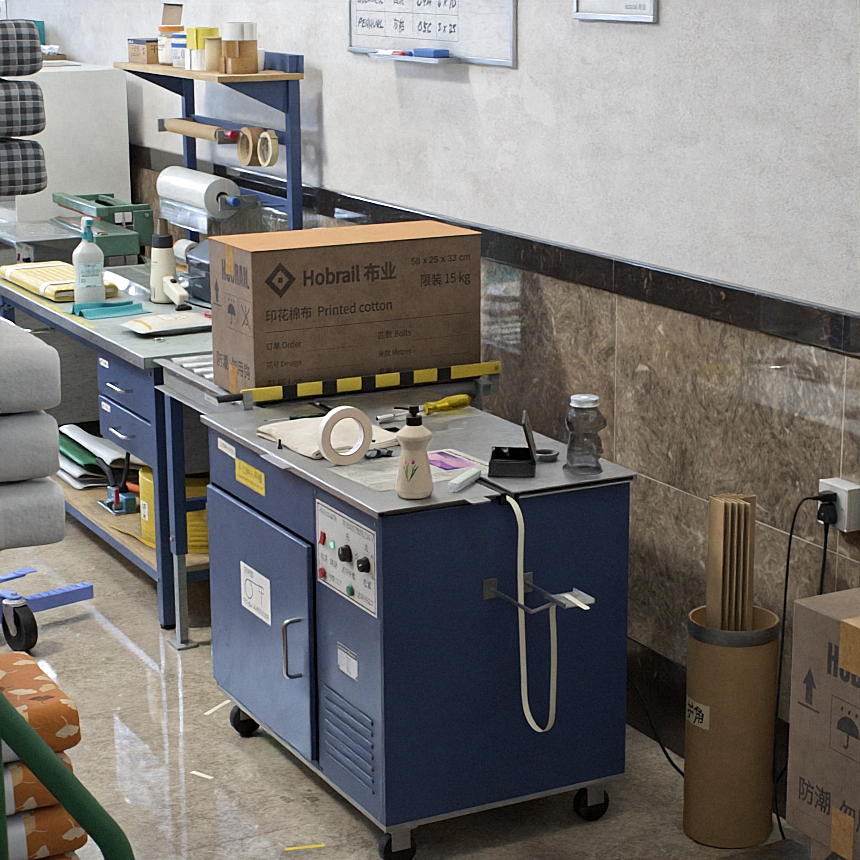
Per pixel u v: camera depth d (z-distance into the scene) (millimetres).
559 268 4642
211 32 5893
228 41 5674
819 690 2862
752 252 4020
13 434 2212
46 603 5304
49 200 7032
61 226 6782
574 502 3871
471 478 3844
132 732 4594
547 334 4746
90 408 7265
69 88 6982
